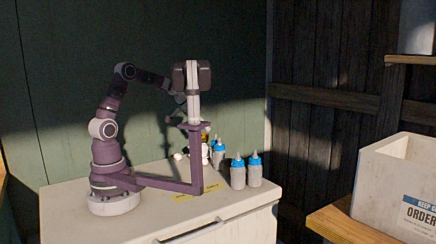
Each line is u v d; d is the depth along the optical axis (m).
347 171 1.347
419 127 1.027
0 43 0.896
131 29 1.149
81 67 1.076
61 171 1.127
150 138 1.320
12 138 0.993
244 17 1.449
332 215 0.768
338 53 1.267
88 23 1.049
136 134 1.278
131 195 0.846
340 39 1.248
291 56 1.511
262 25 1.527
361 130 1.245
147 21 1.177
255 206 0.933
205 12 1.318
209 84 0.659
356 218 0.733
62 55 1.026
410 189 0.601
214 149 1.122
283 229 1.849
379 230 0.682
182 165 1.197
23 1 0.903
